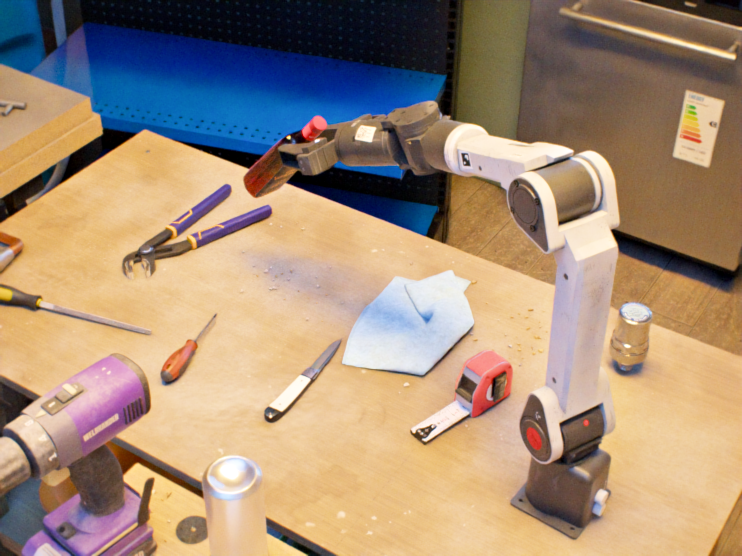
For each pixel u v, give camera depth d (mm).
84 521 1155
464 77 2992
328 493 1386
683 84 2530
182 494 1279
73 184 1895
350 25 2632
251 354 1577
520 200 1159
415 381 1538
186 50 2722
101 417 1071
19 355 1572
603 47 2590
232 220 1786
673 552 1321
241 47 2736
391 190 2878
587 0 2550
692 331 2718
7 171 1855
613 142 2708
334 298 1672
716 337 2703
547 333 1615
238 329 1617
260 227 1806
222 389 1523
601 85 2645
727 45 2426
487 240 2991
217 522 1101
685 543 1331
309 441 1452
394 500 1378
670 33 2483
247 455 1432
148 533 1195
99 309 1649
